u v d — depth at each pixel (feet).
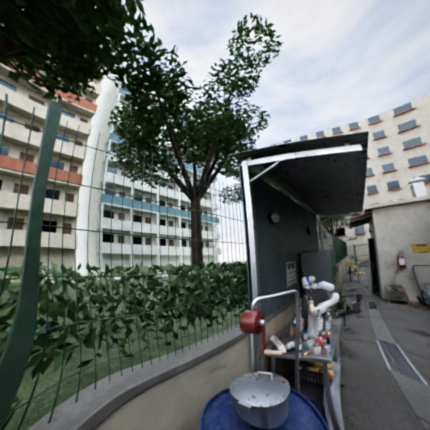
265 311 6.300
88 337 3.605
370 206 19.535
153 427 2.706
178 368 3.267
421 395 7.183
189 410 3.276
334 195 9.697
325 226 76.244
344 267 37.669
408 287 17.053
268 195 7.805
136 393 2.555
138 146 26.528
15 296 3.151
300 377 6.496
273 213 7.494
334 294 6.786
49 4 10.697
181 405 3.162
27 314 1.957
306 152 5.084
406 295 15.925
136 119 21.853
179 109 22.716
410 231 17.422
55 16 11.732
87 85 18.046
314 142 4.850
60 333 2.979
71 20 12.355
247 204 5.959
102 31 13.006
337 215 14.105
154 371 3.018
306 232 11.897
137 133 24.166
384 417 6.206
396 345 9.865
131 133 25.082
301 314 9.127
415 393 7.205
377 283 22.865
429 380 7.896
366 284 27.131
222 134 25.886
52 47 12.017
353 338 10.901
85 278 3.897
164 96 19.356
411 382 7.626
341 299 14.735
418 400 6.976
